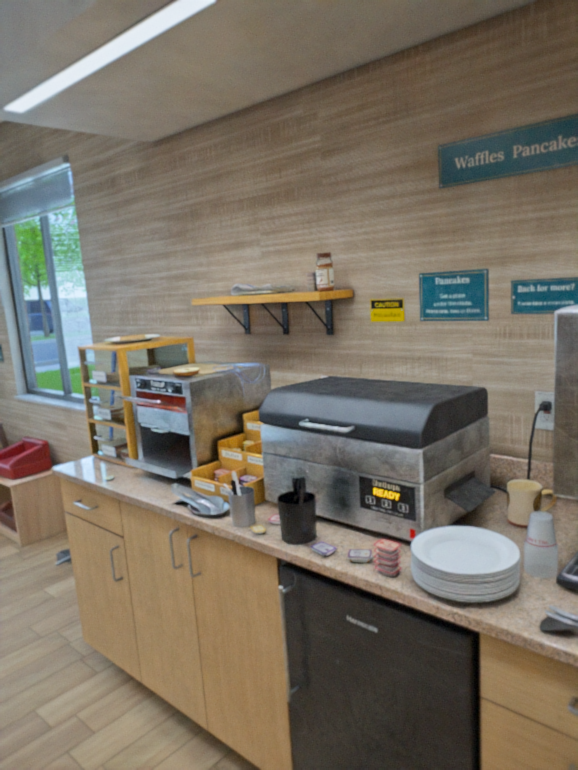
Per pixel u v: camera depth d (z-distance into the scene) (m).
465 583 1.199
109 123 2.417
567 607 1.185
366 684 1.433
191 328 2.822
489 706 1.222
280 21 1.585
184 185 2.672
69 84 1.936
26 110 2.164
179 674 2.065
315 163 2.155
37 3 1.589
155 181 2.809
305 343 2.344
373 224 2.034
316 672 1.550
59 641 2.760
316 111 2.111
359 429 1.525
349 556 1.428
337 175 2.099
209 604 1.860
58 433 4.016
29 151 3.592
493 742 1.231
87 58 1.733
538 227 1.668
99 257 3.266
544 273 1.679
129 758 2.037
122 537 2.174
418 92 1.839
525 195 1.677
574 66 1.537
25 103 2.091
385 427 1.472
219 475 2.022
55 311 3.904
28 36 1.651
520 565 1.365
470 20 1.662
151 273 2.963
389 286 2.034
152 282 2.970
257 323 2.509
